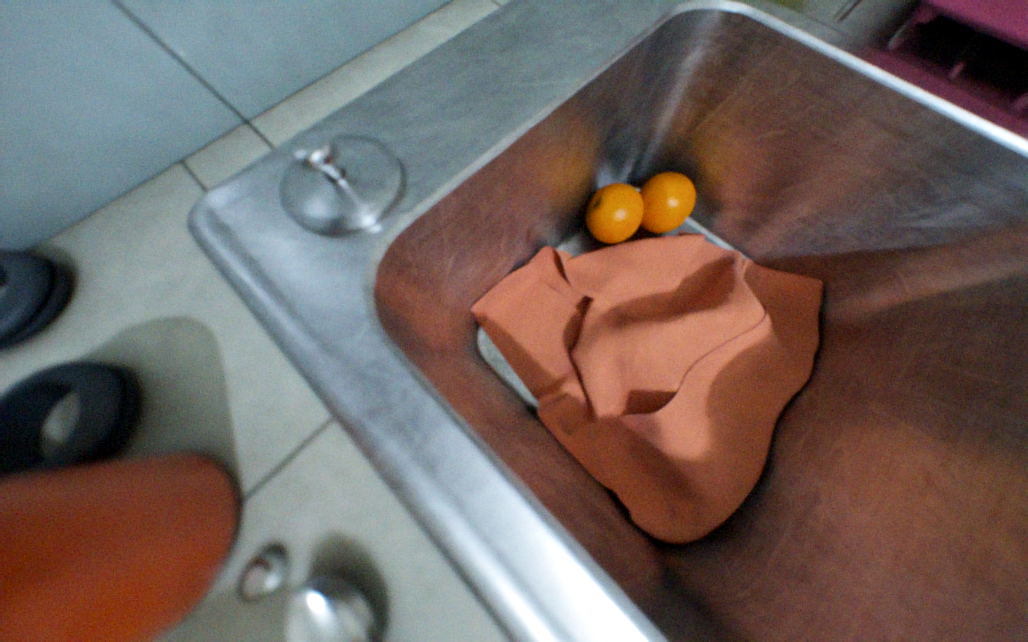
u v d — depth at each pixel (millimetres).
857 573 146
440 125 166
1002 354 166
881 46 199
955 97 175
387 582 103
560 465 191
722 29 216
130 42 125
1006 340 169
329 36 171
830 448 203
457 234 186
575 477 196
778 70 213
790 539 181
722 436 227
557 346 307
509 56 185
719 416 239
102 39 120
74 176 138
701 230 353
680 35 220
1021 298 179
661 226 315
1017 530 119
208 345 129
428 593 102
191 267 141
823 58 194
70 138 130
